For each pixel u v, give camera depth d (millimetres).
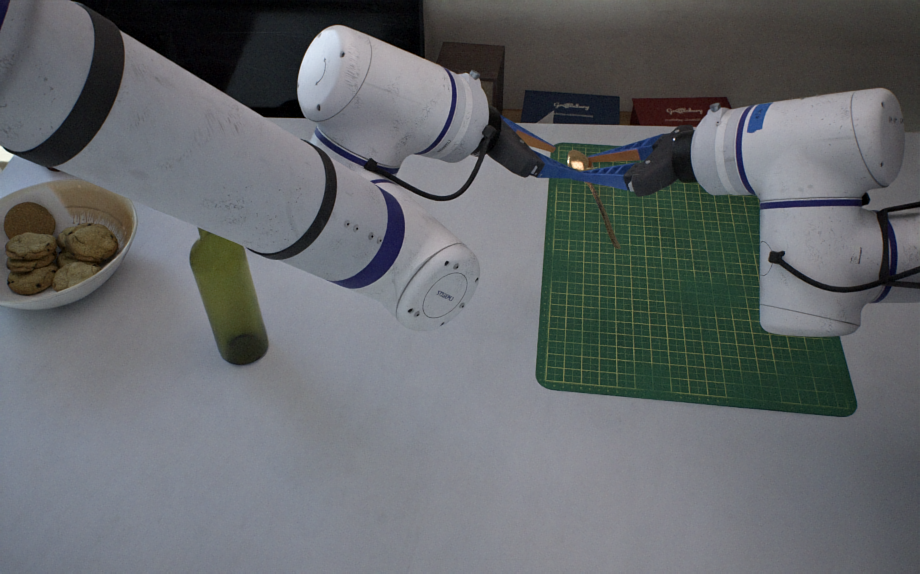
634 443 1108
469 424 1135
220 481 1080
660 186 954
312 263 687
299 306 1297
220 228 611
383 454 1104
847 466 1076
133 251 1395
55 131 479
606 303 1285
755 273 1324
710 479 1067
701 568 983
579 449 1103
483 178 1514
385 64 810
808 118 826
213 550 1012
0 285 1312
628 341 1230
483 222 1428
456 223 1428
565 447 1106
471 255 793
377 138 840
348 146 842
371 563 996
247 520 1040
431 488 1066
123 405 1169
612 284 1313
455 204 1464
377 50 809
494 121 933
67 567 1000
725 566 984
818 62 2104
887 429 1114
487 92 1879
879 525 1016
